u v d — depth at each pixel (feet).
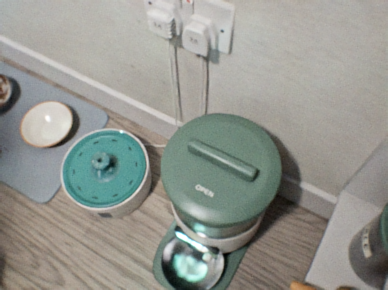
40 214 2.780
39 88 3.310
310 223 2.682
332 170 2.211
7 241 2.693
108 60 2.554
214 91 2.178
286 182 2.549
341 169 2.151
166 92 2.496
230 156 1.733
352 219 2.132
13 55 3.331
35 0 2.396
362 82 1.531
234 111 2.244
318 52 1.525
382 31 1.291
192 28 1.640
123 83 2.729
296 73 1.694
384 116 1.623
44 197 2.828
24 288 2.538
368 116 1.676
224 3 1.562
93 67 2.773
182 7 1.686
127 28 2.111
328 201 2.454
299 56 1.599
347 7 1.287
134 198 2.567
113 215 2.648
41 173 2.927
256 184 1.747
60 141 2.940
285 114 1.997
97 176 2.609
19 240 2.694
